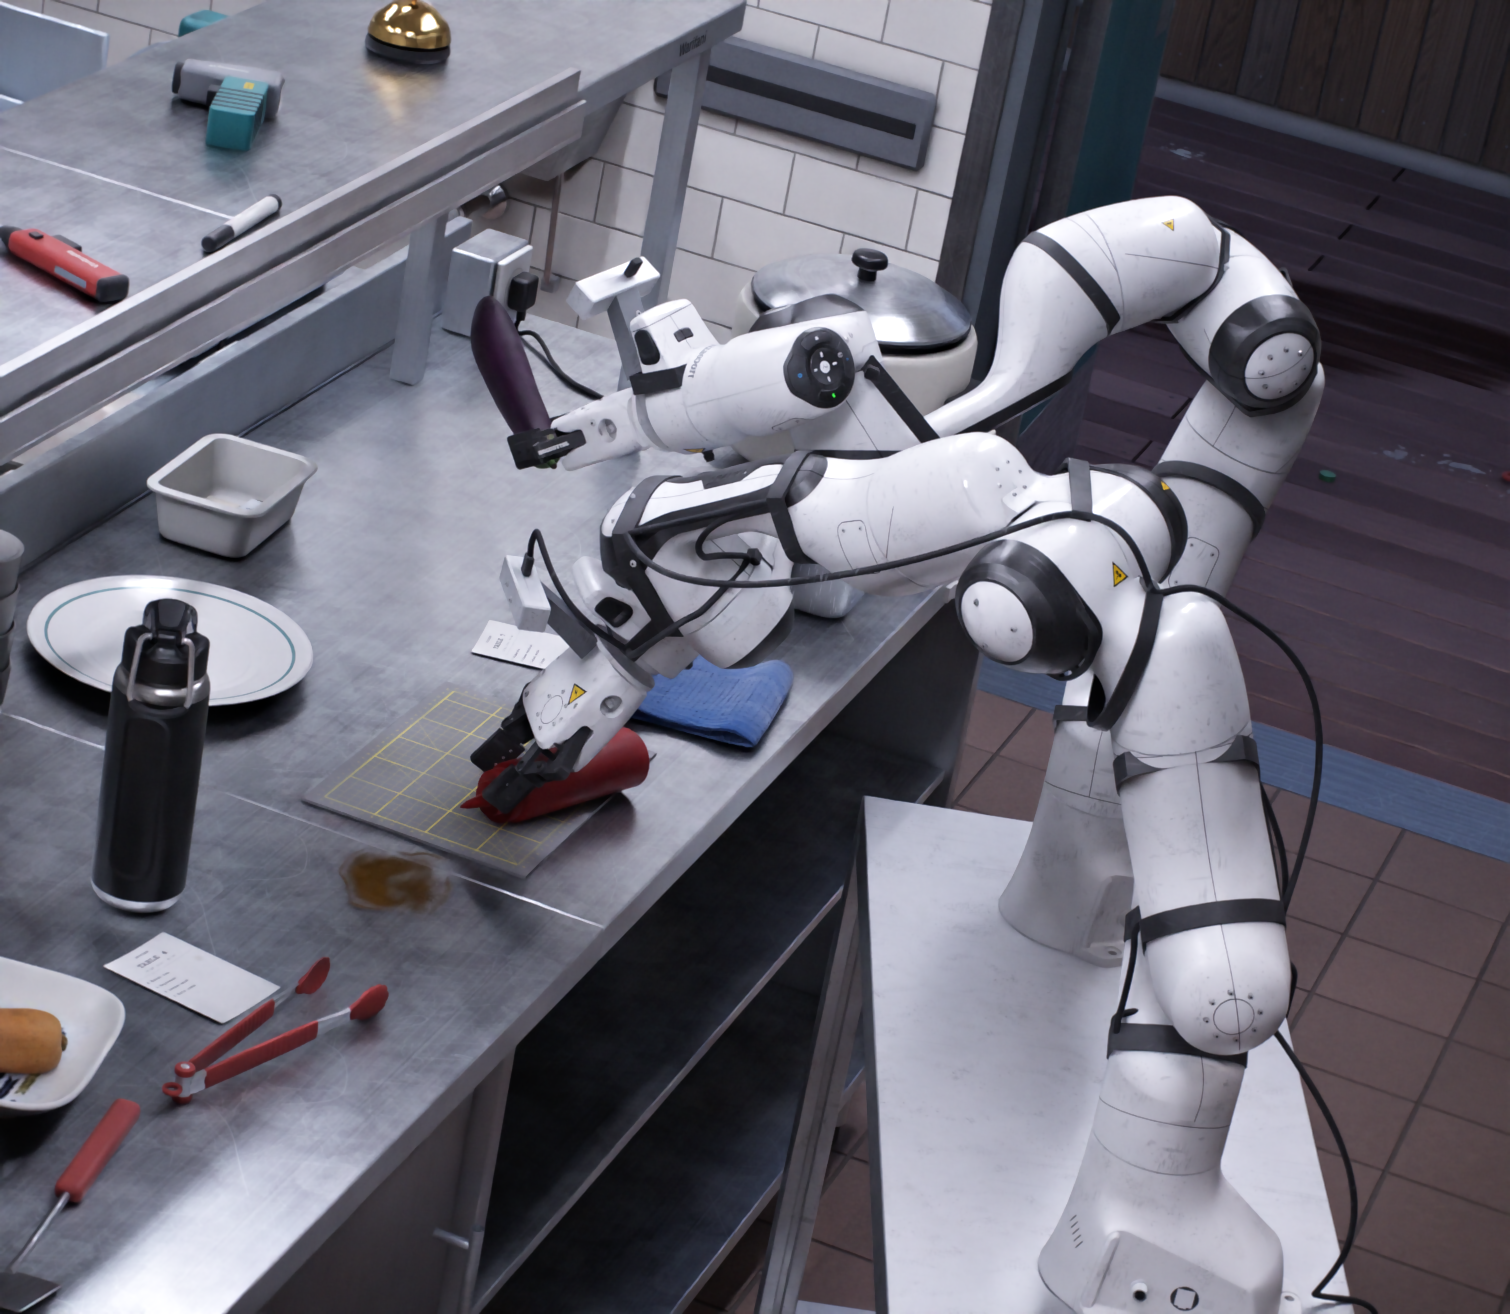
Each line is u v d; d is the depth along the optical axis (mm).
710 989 4097
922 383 4252
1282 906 3090
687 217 6028
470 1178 3384
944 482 3067
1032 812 5772
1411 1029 5377
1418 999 5460
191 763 3207
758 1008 4784
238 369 4146
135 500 4007
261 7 3828
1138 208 3451
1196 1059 3170
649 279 3447
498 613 3913
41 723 3531
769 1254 4218
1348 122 9142
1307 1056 5259
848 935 4048
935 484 3072
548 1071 3893
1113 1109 3194
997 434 6196
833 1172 4791
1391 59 9054
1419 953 5585
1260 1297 3211
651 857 3510
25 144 3353
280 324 4235
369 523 4054
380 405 4345
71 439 3861
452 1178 3365
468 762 3605
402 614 3872
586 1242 4263
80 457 3856
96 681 3586
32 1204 2857
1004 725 6023
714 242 6029
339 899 3342
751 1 5870
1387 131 9115
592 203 6078
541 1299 4151
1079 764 3743
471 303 4561
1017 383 3429
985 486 3062
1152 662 3002
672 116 4185
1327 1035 5321
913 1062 3557
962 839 3973
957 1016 3647
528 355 4560
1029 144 5893
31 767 3454
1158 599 3005
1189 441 3616
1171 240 3436
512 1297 4145
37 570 3814
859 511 3133
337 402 4331
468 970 3274
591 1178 3743
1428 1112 5179
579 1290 4178
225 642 3732
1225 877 3057
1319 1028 5334
